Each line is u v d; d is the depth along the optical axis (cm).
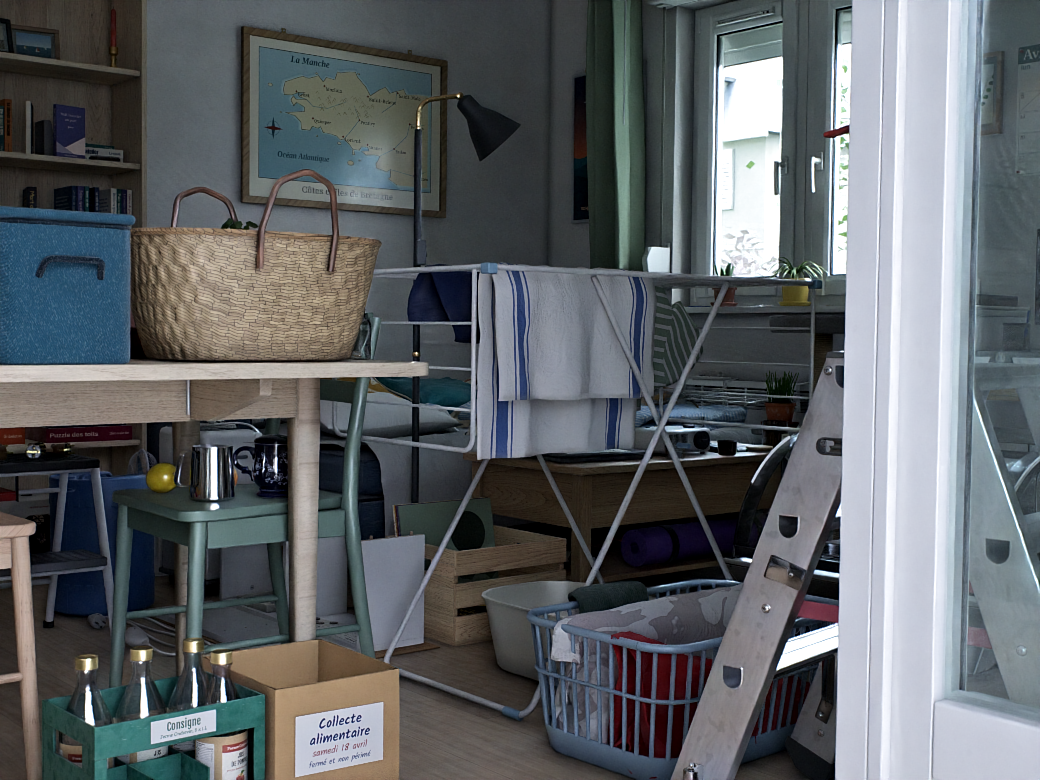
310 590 256.3
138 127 466.5
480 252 596.9
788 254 524.4
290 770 219.7
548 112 618.8
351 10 549.5
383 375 225.6
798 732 241.3
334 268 221.1
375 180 559.3
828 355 192.0
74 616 367.5
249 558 388.1
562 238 613.9
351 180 551.9
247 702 216.0
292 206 535.8
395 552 332.8
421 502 395.4
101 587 364.8
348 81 549.1
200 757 215.6
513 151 606.5
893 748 135.1
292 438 255.0
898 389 134.0
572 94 604.8
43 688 294.3
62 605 366.8
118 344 196.4
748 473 409.5
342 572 365.8
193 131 507.5
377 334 272.0
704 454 405.1
